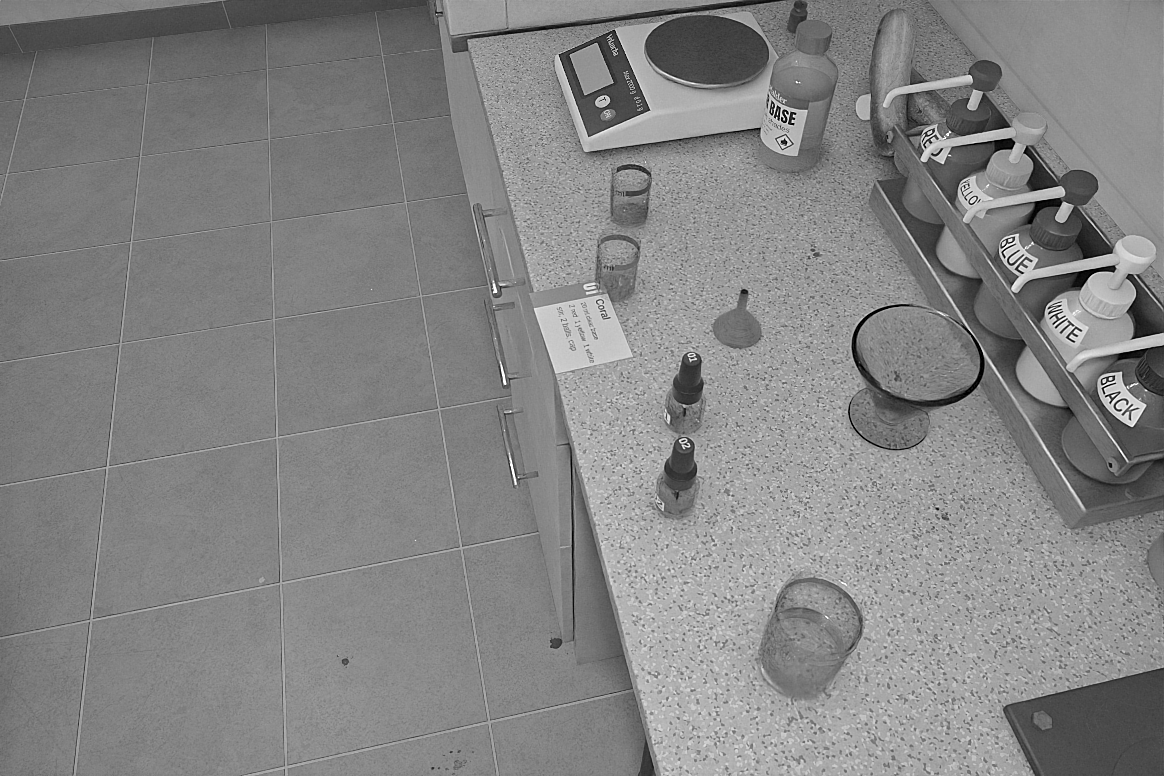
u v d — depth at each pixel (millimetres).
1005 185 815
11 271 2193
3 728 1542
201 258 2221
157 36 2797
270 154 2462
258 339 2065
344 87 2645
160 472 1850
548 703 1570
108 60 2725
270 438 1903
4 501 1809
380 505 1805
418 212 2323
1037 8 1061
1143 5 911
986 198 825
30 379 1994
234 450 1883
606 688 1586
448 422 1927
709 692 673
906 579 728
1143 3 911
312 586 1700
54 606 1675
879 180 1022
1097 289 720
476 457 1874
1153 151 931
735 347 871
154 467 1858
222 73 2686
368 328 2086
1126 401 690
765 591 721
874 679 679
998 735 655
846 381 849
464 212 2323
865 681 678
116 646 1629
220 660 1614
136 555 1738
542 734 1538
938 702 669
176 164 2435
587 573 1343
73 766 1505
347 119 2554
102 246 2247
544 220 981
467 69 1546
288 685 1587
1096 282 725
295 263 2211
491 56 1166
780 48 1179
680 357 866
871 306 906
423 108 2586
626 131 1026
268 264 2209
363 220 2304
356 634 1644
